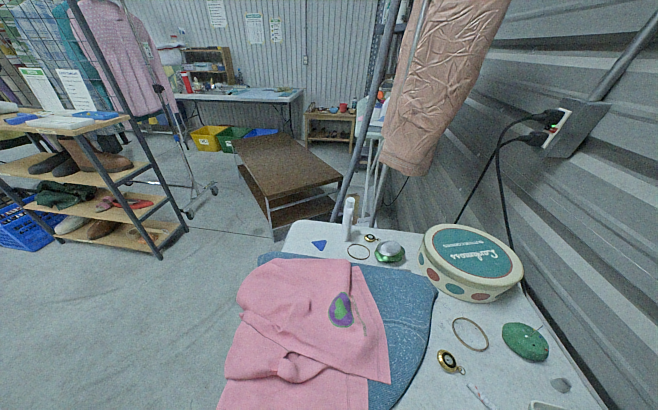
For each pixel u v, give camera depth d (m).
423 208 1.242
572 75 0.484
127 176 1.235
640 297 0.353
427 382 0.373
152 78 1.380
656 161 0.343
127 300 1.302
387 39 0.587
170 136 3.690
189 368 1.024
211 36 2.870
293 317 0.434
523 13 0.658
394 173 2.119
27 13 1.160
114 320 1.208
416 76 0.453
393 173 2.159
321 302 0.465
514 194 0.620
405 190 1.658
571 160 0.463
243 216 1.937
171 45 2.426
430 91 0.451
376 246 0.623
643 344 0.331
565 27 0.519
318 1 2.471
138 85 1.409
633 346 0.341
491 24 0.373
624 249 0.362
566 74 0.498
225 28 2.782
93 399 0.943
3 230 1.473
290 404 0.337
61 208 1.427
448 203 0.954
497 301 0.489
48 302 1.299
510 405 0.351
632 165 0.381
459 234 0.556
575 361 0.428
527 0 0.653
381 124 1.081
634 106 0.374
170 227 1.672
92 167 1.244
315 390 0.348
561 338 0.456
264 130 3.176
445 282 0.489
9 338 1.146
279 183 1.509
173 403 0.927
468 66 0.407
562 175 0.474
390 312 0.451
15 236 1.507
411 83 0.463
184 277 1.427
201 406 0.918
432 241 0.537
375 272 0.518
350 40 2.619
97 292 1.347
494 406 0.338
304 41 2.704
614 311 0.366
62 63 1.314
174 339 1.126
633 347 0.341
